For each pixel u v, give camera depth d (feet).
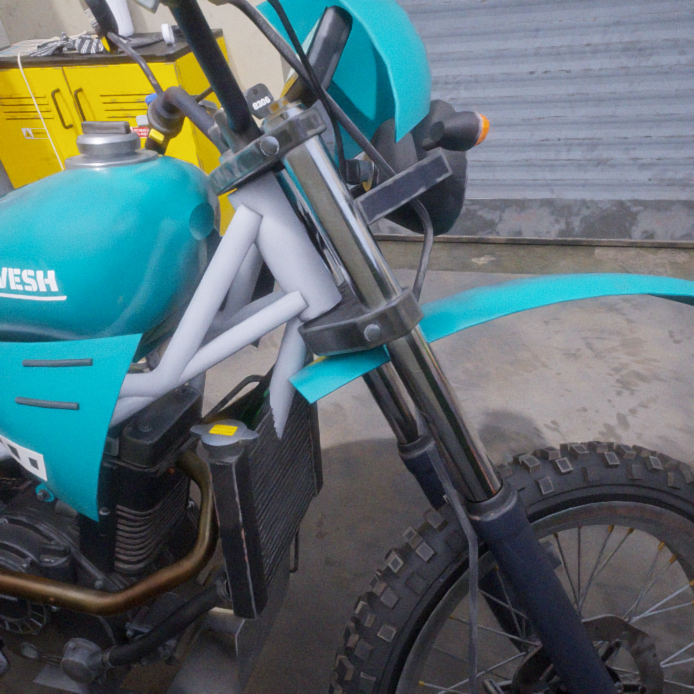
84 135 2.150
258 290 3.100
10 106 6.779
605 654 2.722
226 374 6.688
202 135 6.610
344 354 2.226
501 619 3.052
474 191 8.079
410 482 5.229
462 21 6.940
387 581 2.477
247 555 2.299
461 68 7.233
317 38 1.906
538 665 2.626
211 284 2.096
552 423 5.617
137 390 2.204
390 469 5.367
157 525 2.874
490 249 8.319
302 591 4.516
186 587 3.188
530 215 8.067
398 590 2.436
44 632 2.929
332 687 2.502
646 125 7.110
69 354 1.858
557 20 6.703
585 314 6.912
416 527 4.861
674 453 5.204
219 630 3.427
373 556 4.690
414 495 5.115
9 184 7.730
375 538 4.817
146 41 6.444
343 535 4.869
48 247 1.901
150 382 2.193
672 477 2.687
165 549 3.096
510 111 7.380
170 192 2.099
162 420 2.603
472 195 8.109
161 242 2.066
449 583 2.490
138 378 2.216
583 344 6.488
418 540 2.484
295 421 2.736
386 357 2.163
